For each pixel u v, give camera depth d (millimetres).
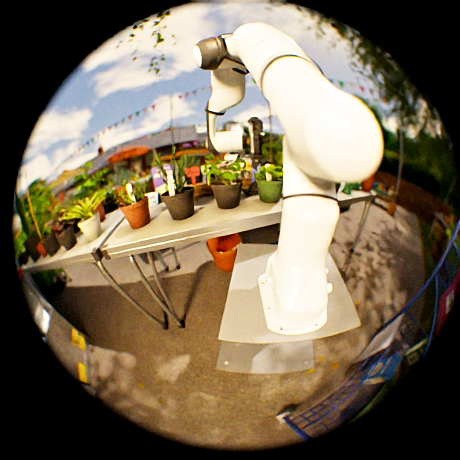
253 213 405
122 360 271
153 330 561
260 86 125
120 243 279
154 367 330
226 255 961
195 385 293
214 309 767
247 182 661
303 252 212
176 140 9842
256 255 432
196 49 86
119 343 373
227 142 473
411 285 433
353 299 659
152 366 331
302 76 75
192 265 1145
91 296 598
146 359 359
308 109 76
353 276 845
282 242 248
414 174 1706
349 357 303
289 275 231
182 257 1241
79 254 209
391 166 2879
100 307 552
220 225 360
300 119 90
